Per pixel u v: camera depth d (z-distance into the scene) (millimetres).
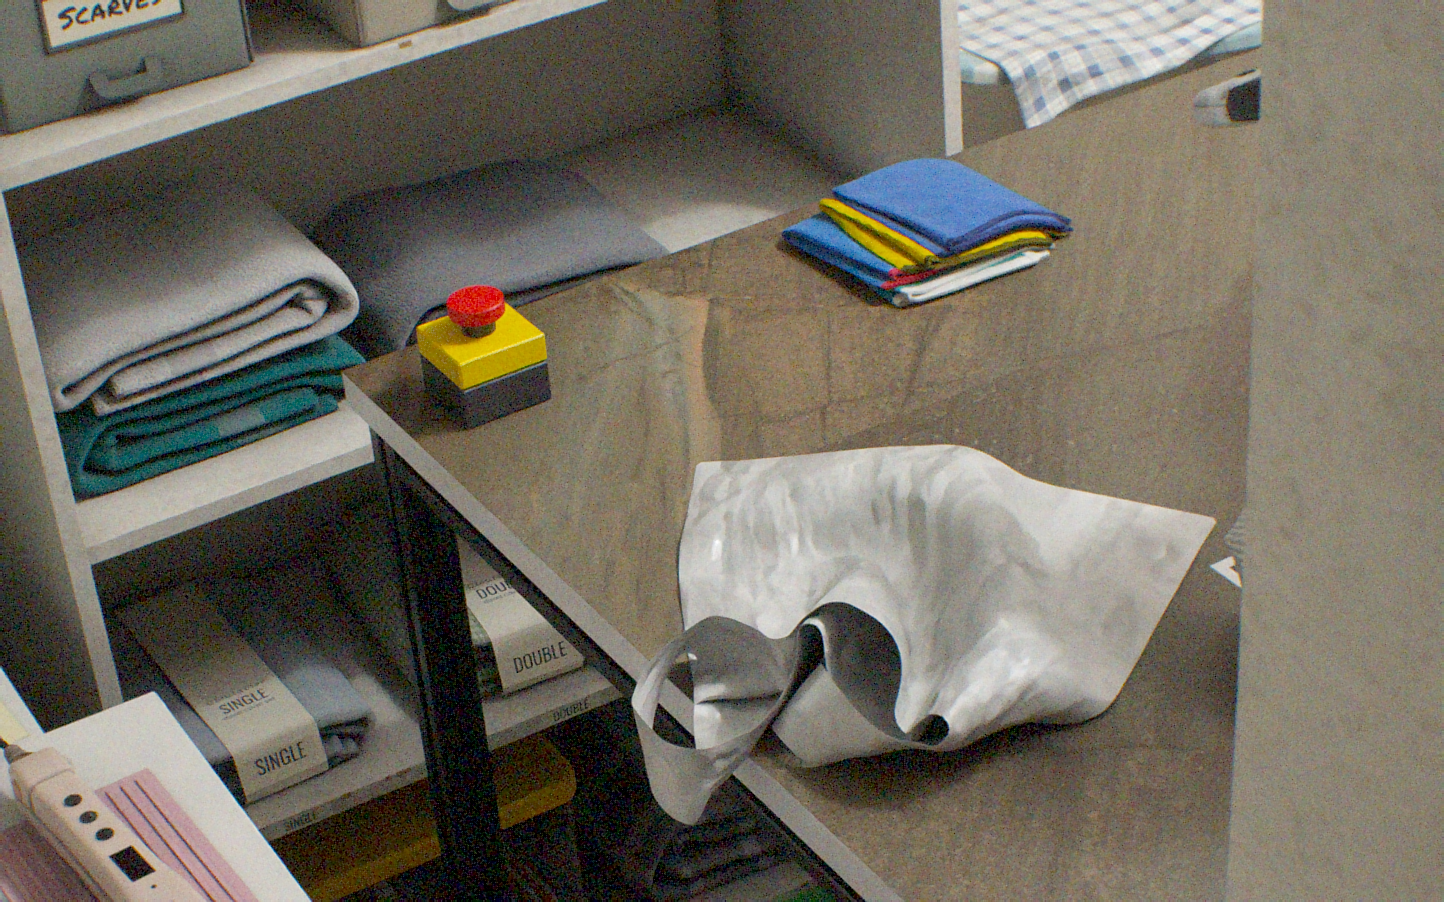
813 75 2553
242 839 1866
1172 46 2478
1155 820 1548
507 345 1939
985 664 1598
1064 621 1683
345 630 2629
